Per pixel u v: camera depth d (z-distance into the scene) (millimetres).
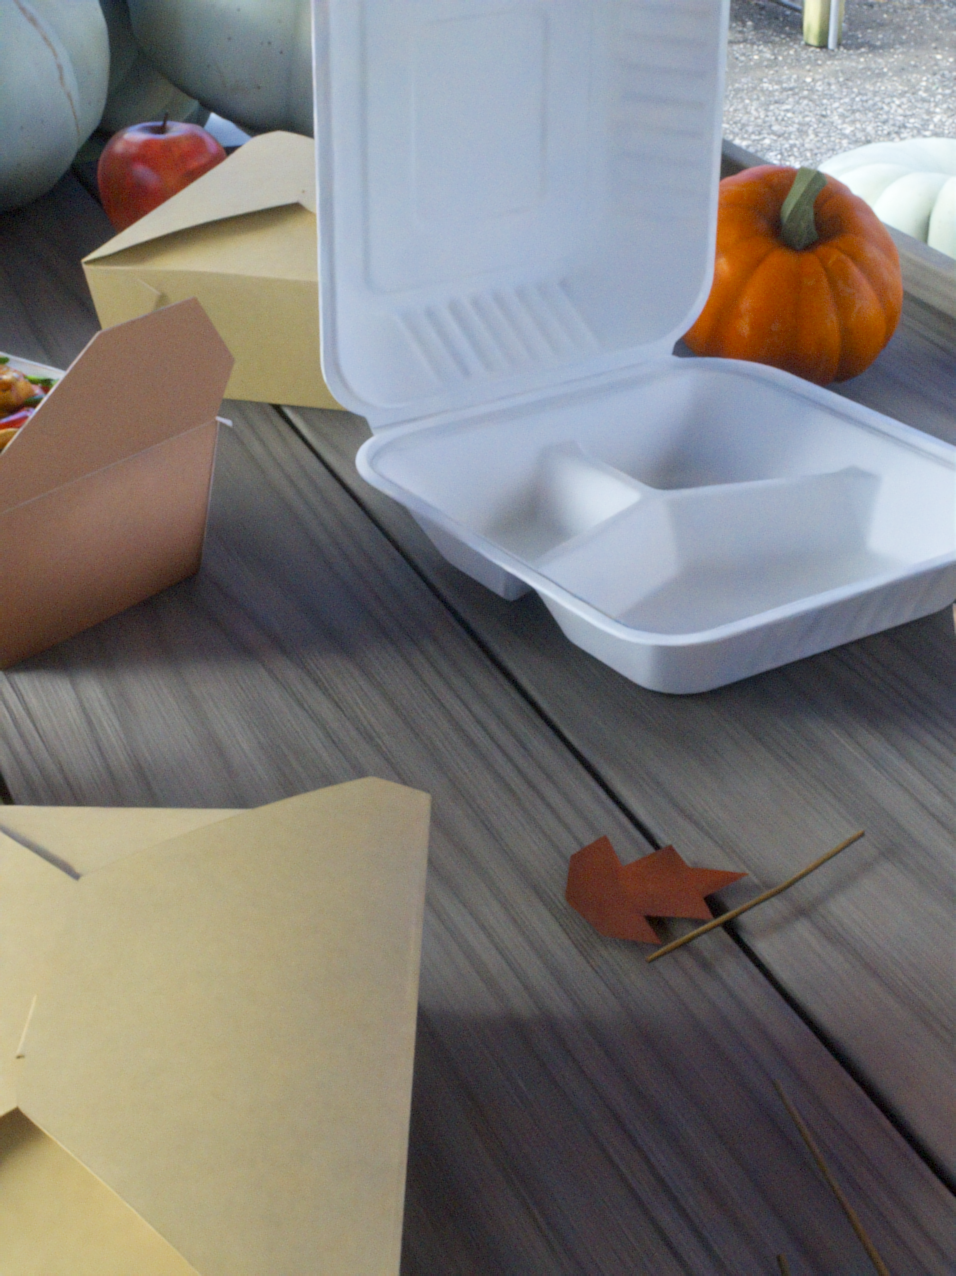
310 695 788
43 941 520
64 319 1142
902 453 885
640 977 639
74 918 524
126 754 752
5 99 1219
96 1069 477
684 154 943
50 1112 464
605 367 952
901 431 893
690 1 913
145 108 1531
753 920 665
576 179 949
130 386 784
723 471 953
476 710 778
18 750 755
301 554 892
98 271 1019
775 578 868
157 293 1017
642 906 665
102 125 1539
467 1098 592
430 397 904
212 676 801
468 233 928
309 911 540
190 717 775
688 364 965
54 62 1240
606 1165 568
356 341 901
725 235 1013
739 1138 577
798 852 697
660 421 950
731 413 956
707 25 913
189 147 1193
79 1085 472
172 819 590
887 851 698
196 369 812
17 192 1261
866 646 820
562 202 949
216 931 525
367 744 758
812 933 659
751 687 792
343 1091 485
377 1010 514
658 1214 552
